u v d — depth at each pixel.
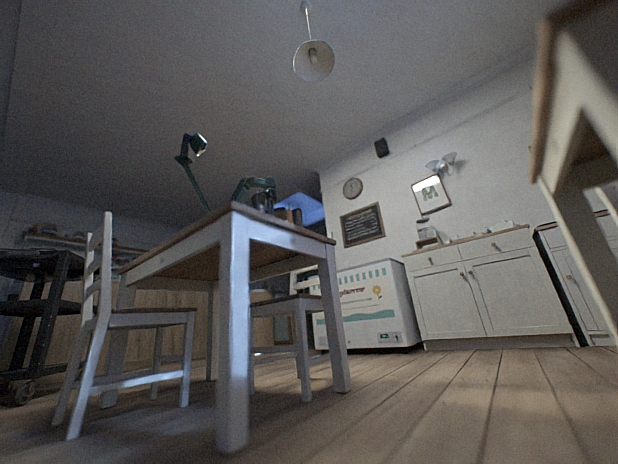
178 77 2.467
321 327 2.661
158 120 2.923
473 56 2.553
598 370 1.066
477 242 2.097
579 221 0.752
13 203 3.874
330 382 1.342
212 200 4.754
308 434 0.718
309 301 1.237
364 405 0.919
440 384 1.093
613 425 0.597
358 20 2.150
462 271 2.121
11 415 1.323
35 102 2.536
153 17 1.993
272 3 1.981
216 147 3.431
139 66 2.335
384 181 3.289
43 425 1.080
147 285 1.599
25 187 3.835
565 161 0.621
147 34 2.099
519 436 0.590
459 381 1.112
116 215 4.918
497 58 2.598
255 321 3.498
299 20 2.108
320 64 1.877
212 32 2.131
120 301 1.428
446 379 1.166
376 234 3.186
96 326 1.003
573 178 0.779
